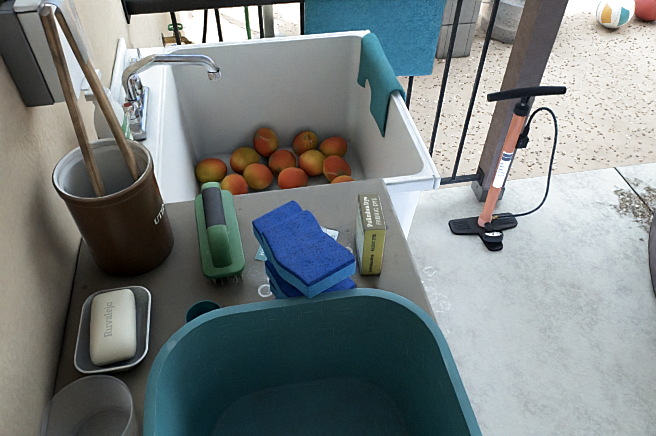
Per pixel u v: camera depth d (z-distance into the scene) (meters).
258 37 3.035
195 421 0.571
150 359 0.672
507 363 1.657
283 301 0.567
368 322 0.595
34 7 0.594
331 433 0.605
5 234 0.582
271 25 2.961
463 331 1.735
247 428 0.608
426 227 2.051
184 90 1.359
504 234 2.030
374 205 0.726
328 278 0.565
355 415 0.620
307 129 1.516
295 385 0.644
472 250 1.973
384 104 1.189
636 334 1.732
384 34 1.532
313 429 0.608
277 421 0.614
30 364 0.601
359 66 1.380
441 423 0.525
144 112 1.068
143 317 0.706
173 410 0.525
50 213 0.715
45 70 0.650
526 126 1.721
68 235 0.772
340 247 0.586
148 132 1.057
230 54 1.320
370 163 1.393
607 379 1.623
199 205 0.809
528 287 1.859
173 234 0.818
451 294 1.835
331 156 1.405
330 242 0.592
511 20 2.933
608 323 1.760
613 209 2.128
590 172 2.281
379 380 0.637
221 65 1.335
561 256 1.957
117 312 0.669
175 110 1.258
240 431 0.606
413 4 1.478
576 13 3.313
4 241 0.577
